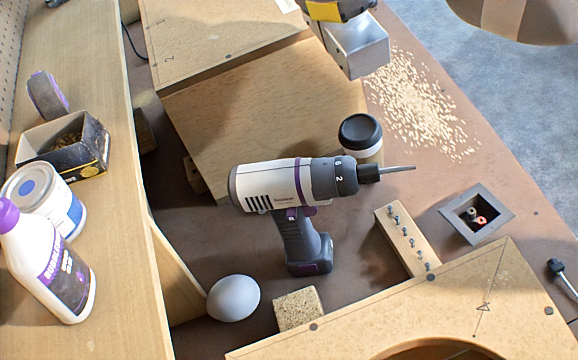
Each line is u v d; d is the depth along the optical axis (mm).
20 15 1013
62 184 599
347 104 884
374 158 849
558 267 708
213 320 817
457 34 2390
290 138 899
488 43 2304
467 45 2329
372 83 1050
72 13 981
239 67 781
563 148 1866
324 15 588
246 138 873
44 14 1017
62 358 517
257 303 788
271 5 830
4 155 748
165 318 535
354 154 841
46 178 583
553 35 428
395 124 970
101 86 795
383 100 1014
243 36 796
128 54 1343
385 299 529
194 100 798
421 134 939
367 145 823
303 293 774
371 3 595
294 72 813
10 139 778
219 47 794
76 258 536
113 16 925
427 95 993
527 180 825
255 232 901
